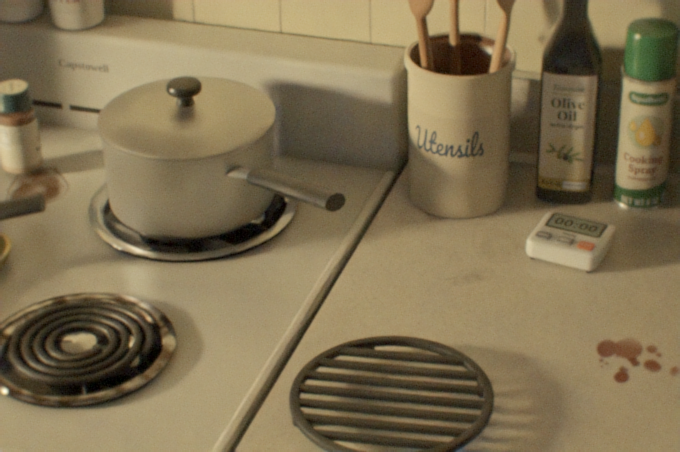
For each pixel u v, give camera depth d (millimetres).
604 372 1433
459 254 1610
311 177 1754
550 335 1485
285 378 1435
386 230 1654
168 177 1579
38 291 1567
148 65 1794
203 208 1601
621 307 1522
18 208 1535
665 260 1593
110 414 1394
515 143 1773
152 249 1682
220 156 1575
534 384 1420
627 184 1666
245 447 1351
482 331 1493
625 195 1673
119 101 1663
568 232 1599
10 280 1585
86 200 1721
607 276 1570
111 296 1544
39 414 1396
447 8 1731
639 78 1601
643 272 1574
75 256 1622
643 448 1339
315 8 1783
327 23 1787
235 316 1522
